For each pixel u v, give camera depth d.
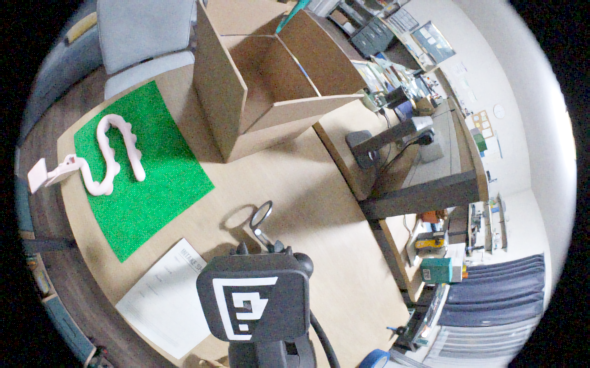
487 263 1.304
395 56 2.464
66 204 0.104
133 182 0.199
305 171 0.373
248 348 0.073
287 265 0.073
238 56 0.295
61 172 0.058
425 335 1.032
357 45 2.444
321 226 0.362
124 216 0.180
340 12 2.333
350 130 0.474
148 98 0.228
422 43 1.865
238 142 0.221
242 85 0.116
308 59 0.264
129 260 0.169
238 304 0.063
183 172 0.249
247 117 0.329
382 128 0.586
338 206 0.397
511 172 1.502
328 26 2.423
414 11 1.508
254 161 0.321
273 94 0.372
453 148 0.342
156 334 0.142
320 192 0.380
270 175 0.331
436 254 0.388
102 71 0.548
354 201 0.428
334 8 2.321
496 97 1.275
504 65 0.704
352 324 0.342
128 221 0.182
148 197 0.210
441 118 0.678
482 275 1.191
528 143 0.901
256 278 0.066
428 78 2.078
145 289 0.165
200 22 0.140
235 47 0.263
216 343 0.195
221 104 0.204
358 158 0.443
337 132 0.442
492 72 1.085
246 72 0.353
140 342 0.405
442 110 0.823
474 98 1.701
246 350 0.071
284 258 0.083
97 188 0.144
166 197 0.226
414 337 0.986
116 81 0.360
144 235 0.193
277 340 0.064
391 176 0.518
